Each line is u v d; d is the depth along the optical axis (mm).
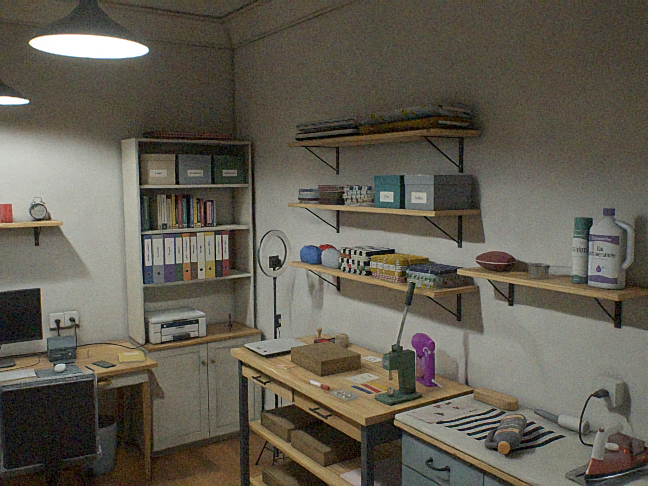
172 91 4491
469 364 2905
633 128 2192
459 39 2835
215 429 4422
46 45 2036
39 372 3654
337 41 3610
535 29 2500
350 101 3542
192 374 4302
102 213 4292
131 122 4350
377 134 2929
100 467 3984
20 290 3832
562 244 2456
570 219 2420
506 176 2662
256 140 4500
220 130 4714
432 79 2992
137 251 4151
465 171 2853
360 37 3431
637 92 2173
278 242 4324
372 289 3479
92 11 1936
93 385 3125
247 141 4492
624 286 2162
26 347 4097
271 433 3444
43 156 4062
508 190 2657
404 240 3230
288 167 4152
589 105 2325
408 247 3208
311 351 3198
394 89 3224
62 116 4106
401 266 2914
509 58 2613
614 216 2270
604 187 2295
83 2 1955
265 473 3564
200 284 4683
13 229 4000
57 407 3068
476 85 2769
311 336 3802
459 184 2750
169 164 4221
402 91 3174
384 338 3417
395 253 3296
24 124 3988
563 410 2499
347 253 3243
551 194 2483
